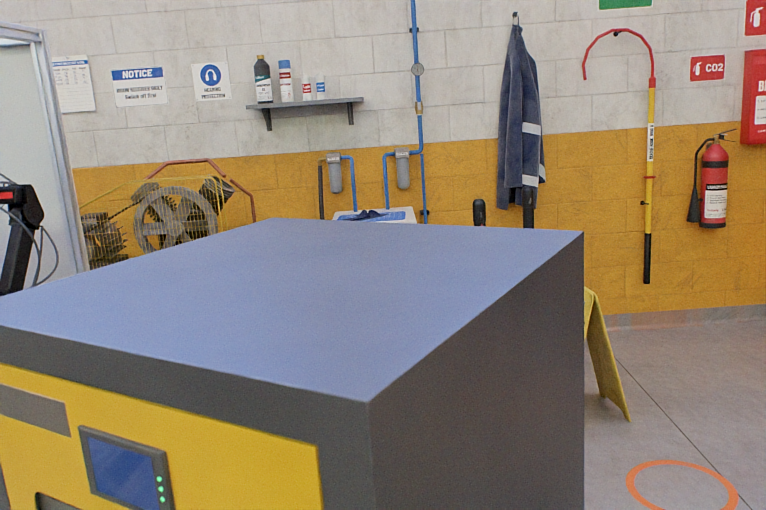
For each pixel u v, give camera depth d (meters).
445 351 0.591
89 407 0.674
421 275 0.803
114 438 0.654
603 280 3.935
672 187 3.811
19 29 1.976
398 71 3.645
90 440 0.677
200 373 0.570
